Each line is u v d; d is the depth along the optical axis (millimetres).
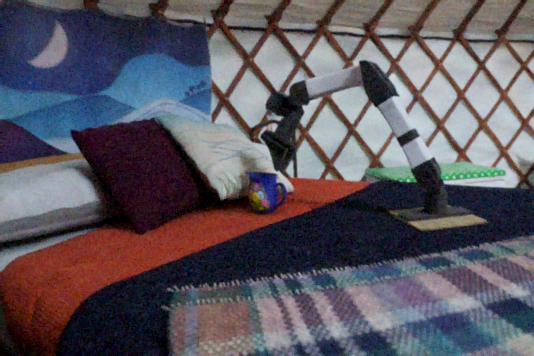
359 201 1355
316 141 2970
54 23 1578
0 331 1038
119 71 1863
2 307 967
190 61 2222
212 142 1439
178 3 2195
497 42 3133
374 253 856
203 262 858
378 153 3136
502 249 784
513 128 3301
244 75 2614
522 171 3344
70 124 1687
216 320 582
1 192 1040
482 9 2872
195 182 1384
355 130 3054
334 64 2963
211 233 1123
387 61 3105
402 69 3107
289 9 2609
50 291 791
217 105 2461
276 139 1298
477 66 3217
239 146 1548
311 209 1323
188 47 2210
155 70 2015
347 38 2970
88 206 1204
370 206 1282
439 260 762
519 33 3144
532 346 440
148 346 575
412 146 1069
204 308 616
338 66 2979
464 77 3234
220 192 1296
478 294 598
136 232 1162
